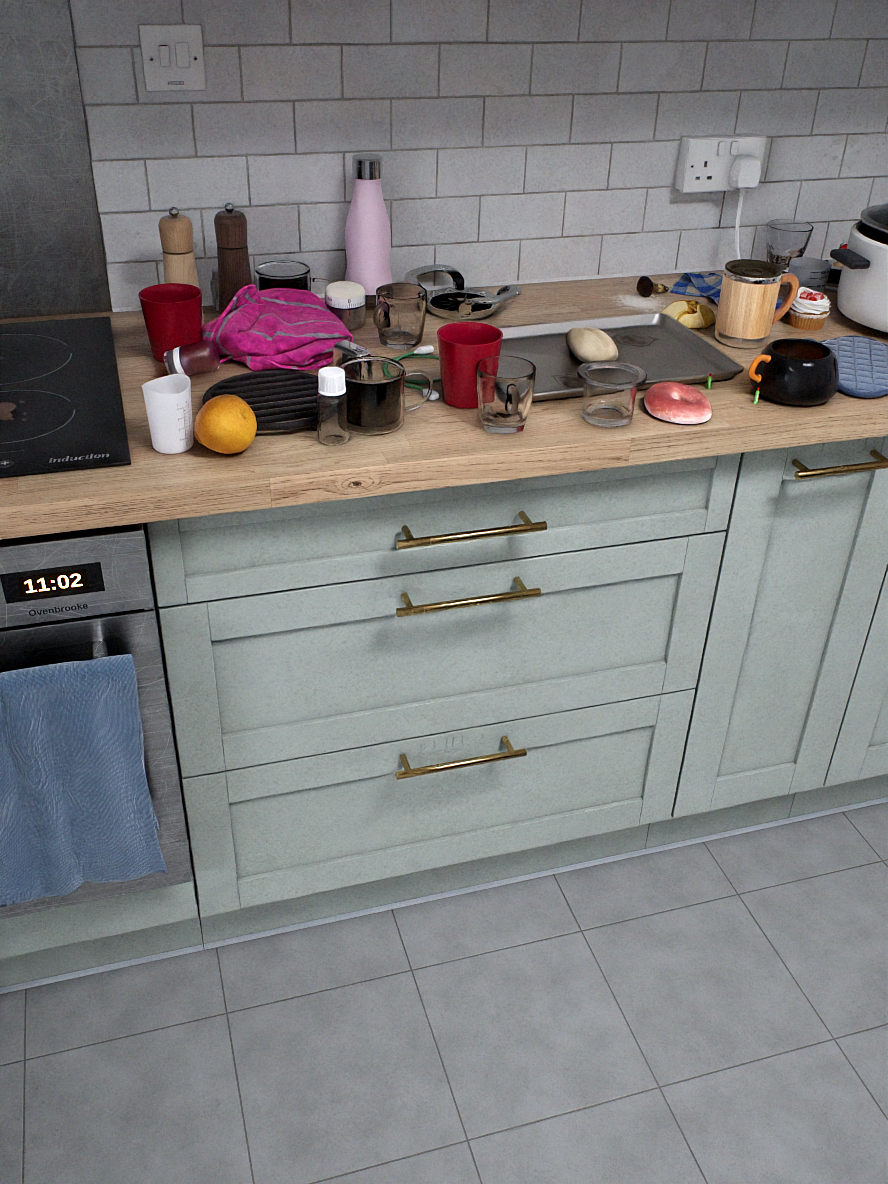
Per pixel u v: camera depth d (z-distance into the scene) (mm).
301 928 1873
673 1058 1689
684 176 1856
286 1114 1596
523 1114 1606
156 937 1786
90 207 1645
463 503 1440
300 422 1372
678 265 1980
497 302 1701
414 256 1829
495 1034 1715
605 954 1847
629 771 1817
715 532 1586
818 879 1998
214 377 1528
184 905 1674
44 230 1643
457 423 1425
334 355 1500
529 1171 1536
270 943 1846
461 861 1804
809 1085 1658
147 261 1710
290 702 1534
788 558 1663
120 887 1560
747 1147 1574
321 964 1814
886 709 1926
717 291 1865
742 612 1684
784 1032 1732
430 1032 1714
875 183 2006
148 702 1403
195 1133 1568
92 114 1579
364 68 1651
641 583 1604
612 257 1934
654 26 1742
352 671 1536
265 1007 1743
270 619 1440
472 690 1620
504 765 1724
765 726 1856
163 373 1534
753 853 2046
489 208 1822
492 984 1791
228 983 1778
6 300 1681
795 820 2115
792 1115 1617
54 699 1285
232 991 1766
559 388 1526
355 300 1670
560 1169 1540
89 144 1599
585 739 1746
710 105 1838
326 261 1791
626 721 1740
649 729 1777
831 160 1956
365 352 1471
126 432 1365
